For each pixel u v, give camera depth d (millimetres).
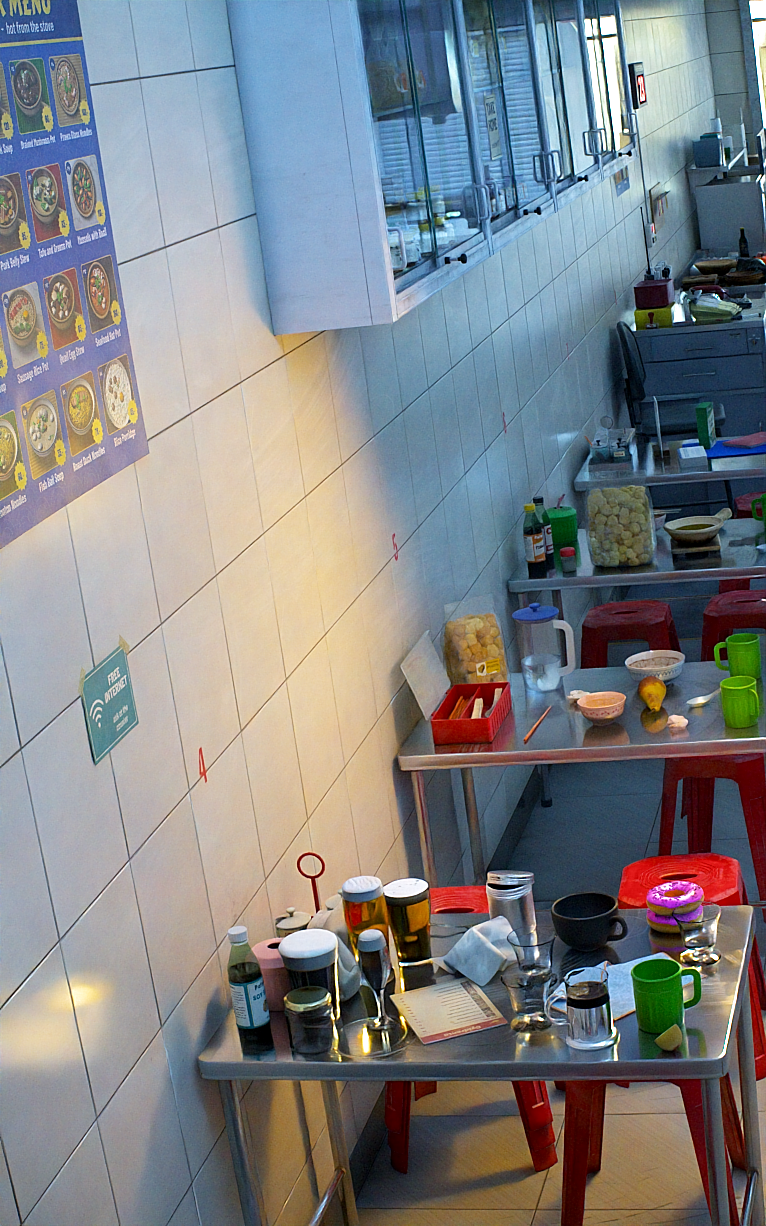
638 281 9787
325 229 4123
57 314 3157
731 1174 4278
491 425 6251
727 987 3494
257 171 4120
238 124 4072
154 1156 3318
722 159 12520
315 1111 4162
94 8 3364
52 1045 2975
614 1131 4523
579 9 6955
